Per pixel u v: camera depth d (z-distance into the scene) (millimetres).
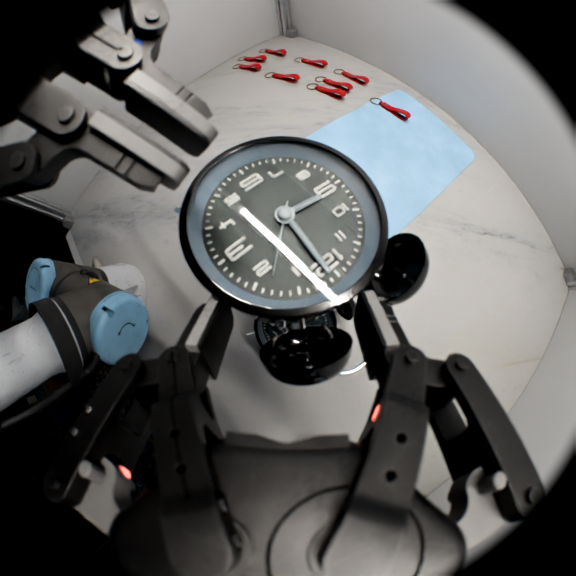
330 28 318
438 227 329
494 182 319
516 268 304
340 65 373
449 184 331
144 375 63
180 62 331
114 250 386
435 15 136
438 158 332
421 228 332
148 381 61
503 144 271
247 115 379
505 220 312
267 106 377
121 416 1091
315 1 246
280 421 332
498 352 298
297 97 373
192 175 379
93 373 1110
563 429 127
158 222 378
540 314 287
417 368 56
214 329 85
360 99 360
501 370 294
